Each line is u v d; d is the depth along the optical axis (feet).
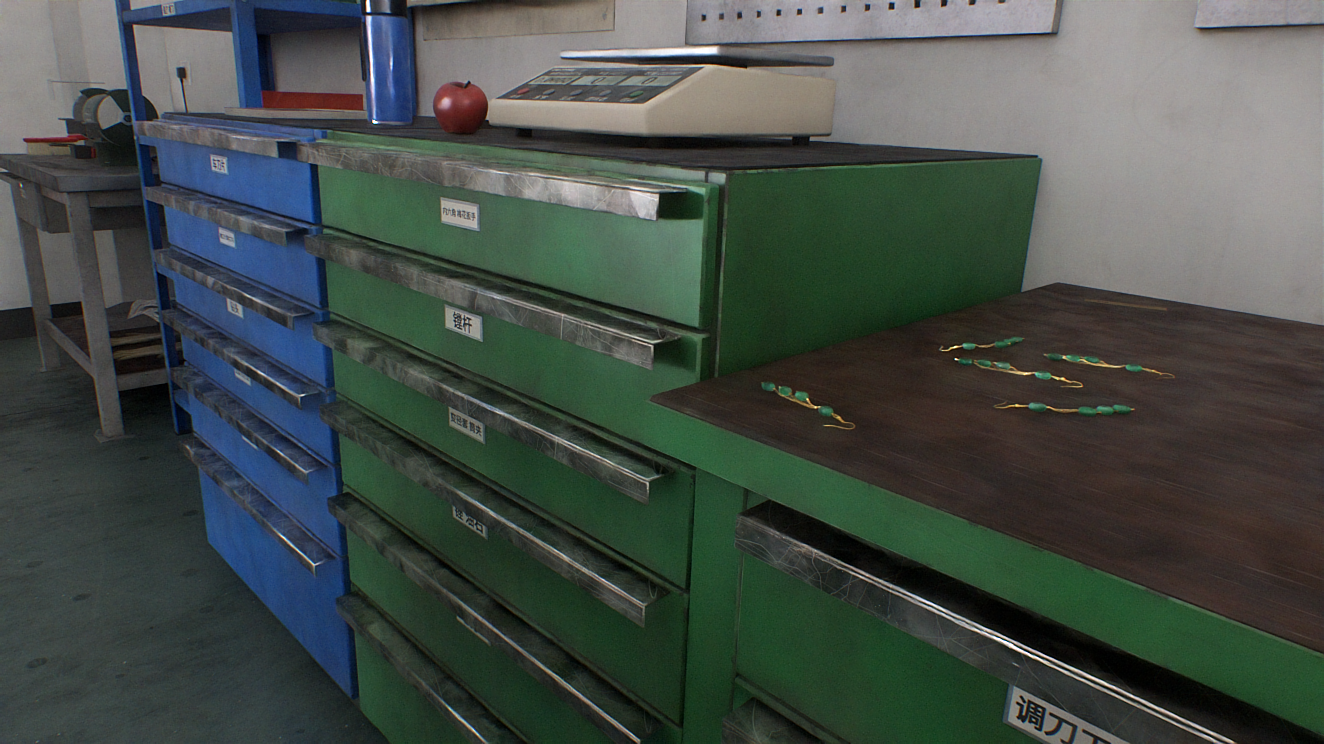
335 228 3.809
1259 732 1.195
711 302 2.292
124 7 7.837
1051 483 1.580
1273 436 1.854
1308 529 1.433
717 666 2.106
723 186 2.217
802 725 1.911
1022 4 3.391
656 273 2.369
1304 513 1.492
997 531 1.419
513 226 2.818
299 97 6.601
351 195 3.623
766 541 1.737
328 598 4.690
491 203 2.885
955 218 3.084
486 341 3.062
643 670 2.738
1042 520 1.434
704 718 2.177
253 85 6.007
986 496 1.517
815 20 4.074
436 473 3.319
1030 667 1.370
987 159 3.180
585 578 2.684
